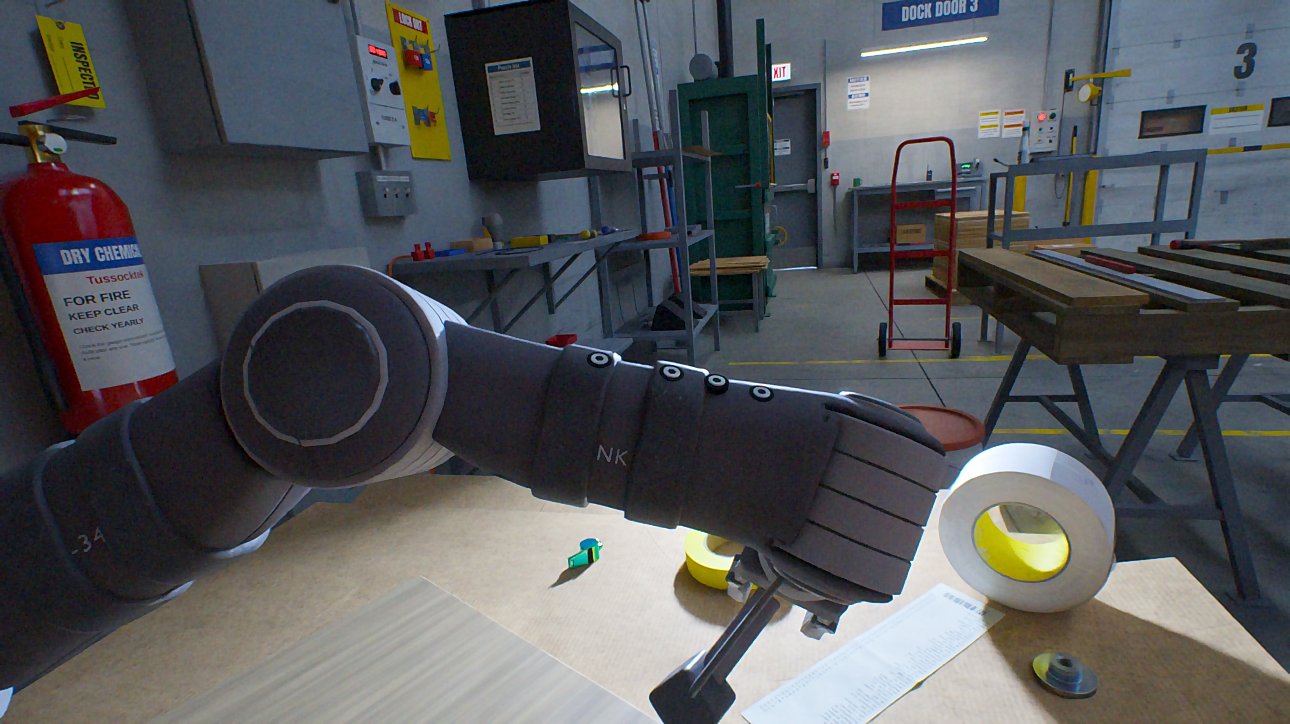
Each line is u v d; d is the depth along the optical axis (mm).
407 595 660
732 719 495
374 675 548
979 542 608
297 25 1219
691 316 3237
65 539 161
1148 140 6644
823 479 162
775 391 172
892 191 3594
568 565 713
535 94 1951
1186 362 1298
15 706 574
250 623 667
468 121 2026
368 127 1528
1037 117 6795
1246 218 6637
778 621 602
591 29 2053
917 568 666
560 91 1932
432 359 162
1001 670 521
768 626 597
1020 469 561
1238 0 6160
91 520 162
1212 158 6560
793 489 160
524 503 881
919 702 496
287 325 154
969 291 2143
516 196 2414
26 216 804
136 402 173
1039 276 1567
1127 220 6888
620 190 3718
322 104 1279
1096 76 6287
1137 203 6850
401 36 1732
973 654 541
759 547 169
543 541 782
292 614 677
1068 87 6732
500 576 715
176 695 571
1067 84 6726
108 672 609
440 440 167
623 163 2381
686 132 4969
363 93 1506
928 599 615
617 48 2326
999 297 1763
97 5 1004
